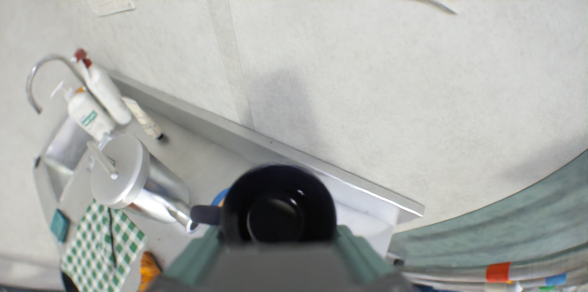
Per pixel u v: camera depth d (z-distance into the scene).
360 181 0.287
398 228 0.409
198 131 0.418
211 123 0.340
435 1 0.071
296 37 0.150
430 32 0.092
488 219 0.196
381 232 0.340
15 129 0.266
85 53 0.272
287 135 0.296
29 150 0.363
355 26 0.118
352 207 0.361
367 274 0.074
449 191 0.208
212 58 0.220
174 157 0.414
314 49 0.153
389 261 0.889
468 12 0.064
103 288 0.246
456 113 0.126
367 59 0.137
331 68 0.162
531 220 0.129
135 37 0.245
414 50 0.109
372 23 0.110
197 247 0.096
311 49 0.154
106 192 0.190
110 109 0.396
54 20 0.284
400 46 0.113
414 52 0.110
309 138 0.275
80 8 0.213
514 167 0.114
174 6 0.163
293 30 0.145
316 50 0.153
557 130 0.054
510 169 0.119
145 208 0.246
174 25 0.191
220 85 0.264
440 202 0.238
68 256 0.255
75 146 0.567
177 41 0.216
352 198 0.324
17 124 0.274
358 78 0.157
